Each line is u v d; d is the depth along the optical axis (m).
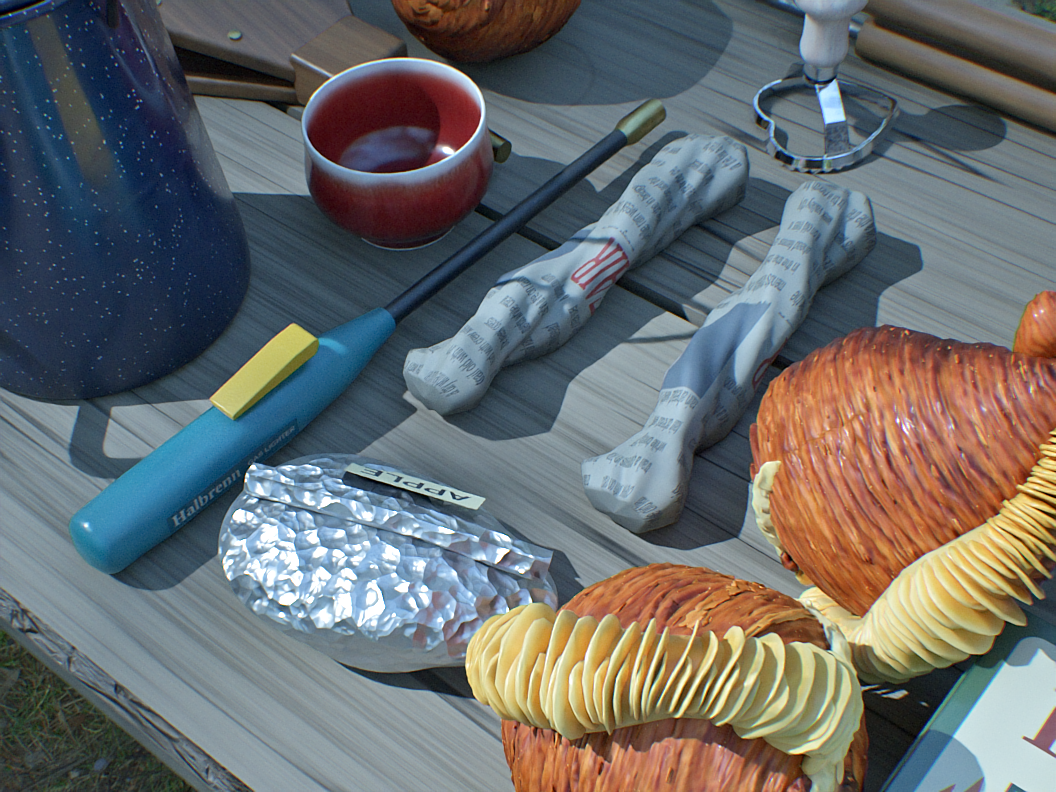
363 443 0.618
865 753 0.453
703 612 0.436
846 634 0.499
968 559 0.451
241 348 0.657
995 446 0.465
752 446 0.514
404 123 0.713
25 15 0.524
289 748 0.532
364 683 0.547
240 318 0.669
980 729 0.456
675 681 0.410
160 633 0.567
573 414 0.620
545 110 0.745
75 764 1.419
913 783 0.446
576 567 0.572
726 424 0.596
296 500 0.538
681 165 0.663
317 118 0.683
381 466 0.563
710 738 0.418
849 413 0.480
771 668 0.410
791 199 0.649
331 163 0.644
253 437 0.594
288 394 0.603
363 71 0.688
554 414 0.621
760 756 0.421
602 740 0.426
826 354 0.504
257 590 0.529
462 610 0.519
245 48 0.743
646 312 0.653
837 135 0.694
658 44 0.772
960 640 0.463
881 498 0.471
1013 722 0.456
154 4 0.588
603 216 0.652
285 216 0.709
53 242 0.585
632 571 0.462
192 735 0.539
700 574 0.465
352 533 0.534
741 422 0.611
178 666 0.557
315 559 0.529
